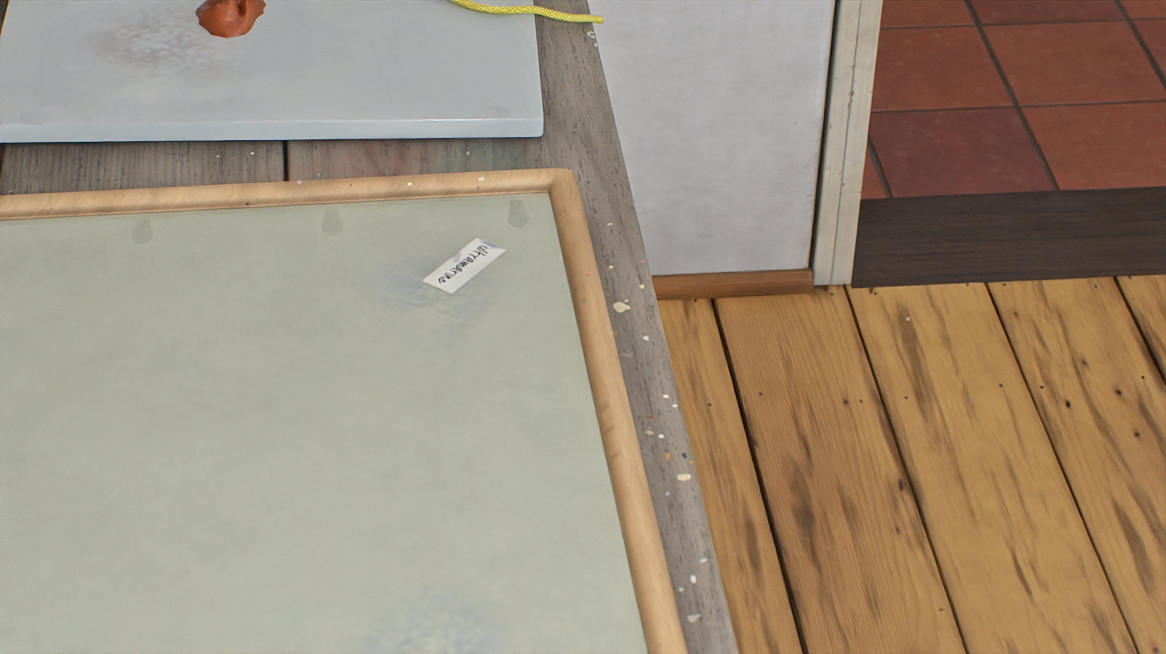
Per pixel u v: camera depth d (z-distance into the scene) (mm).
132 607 1016
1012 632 2314
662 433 1147
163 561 1038
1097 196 2901
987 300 2734
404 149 1334
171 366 1144
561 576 1037
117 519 1059
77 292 1188
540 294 1197
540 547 1051
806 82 2591
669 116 2598
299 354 1154
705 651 1033
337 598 1023
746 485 2473
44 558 1038
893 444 2530
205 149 1329
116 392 1128
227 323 1172
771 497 2459
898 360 2643
